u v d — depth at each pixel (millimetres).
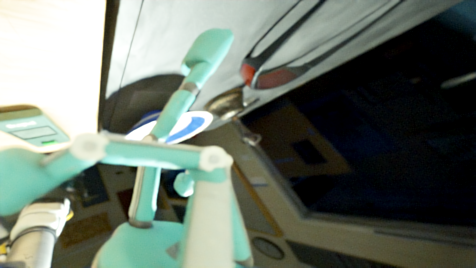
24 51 111
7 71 124
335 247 1155
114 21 110
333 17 158
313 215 1273
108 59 144
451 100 1364
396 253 915
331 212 2593
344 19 165
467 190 2268
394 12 175
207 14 119
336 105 4100
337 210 2649
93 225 3346
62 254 3051
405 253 887
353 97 2952
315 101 3479
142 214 81
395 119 2642
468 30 288
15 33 99
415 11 183
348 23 173
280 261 1574
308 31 169
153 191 86
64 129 253
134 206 85
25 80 137
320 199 3070
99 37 115
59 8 92
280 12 135
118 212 3769
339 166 2182
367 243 1006
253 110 2851
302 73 221
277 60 212
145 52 140
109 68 149
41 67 128
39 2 87
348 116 4073
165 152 51
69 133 274
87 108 208
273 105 2646
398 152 2705
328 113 4205
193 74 80
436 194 2414
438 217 1877
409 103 2495
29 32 100
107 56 144
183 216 3033
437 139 2381
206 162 55
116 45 126
